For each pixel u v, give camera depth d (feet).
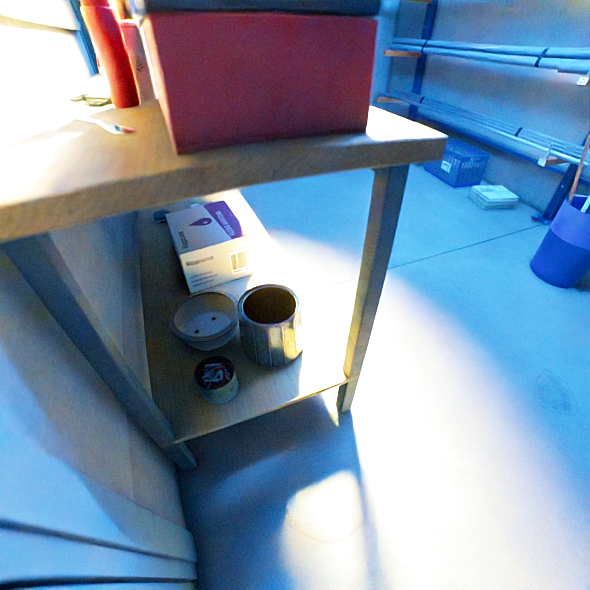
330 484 2.710
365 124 1.307
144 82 1.966
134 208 1.028
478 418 3.156
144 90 1.996
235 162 1.074
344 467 2.828
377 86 10.179
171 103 0.973
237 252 3.523
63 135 1.420
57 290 1.184
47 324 1.327
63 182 0.952
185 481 2.695
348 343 2.554
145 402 1.882
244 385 2.708
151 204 1.046
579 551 2.260
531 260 5.208
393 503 2.569
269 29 0.938
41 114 1.844
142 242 4.351
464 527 2.395
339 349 3.008
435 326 4.158
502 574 2.158
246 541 2.347
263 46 0.966
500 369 3.617
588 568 2.189
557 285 4.762
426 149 1.359
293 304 2.878
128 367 1.759
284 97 1.108
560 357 3.720
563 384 3.420
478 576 2.151
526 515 2.441
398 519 2.468
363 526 2.435
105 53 1.650
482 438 2.986
